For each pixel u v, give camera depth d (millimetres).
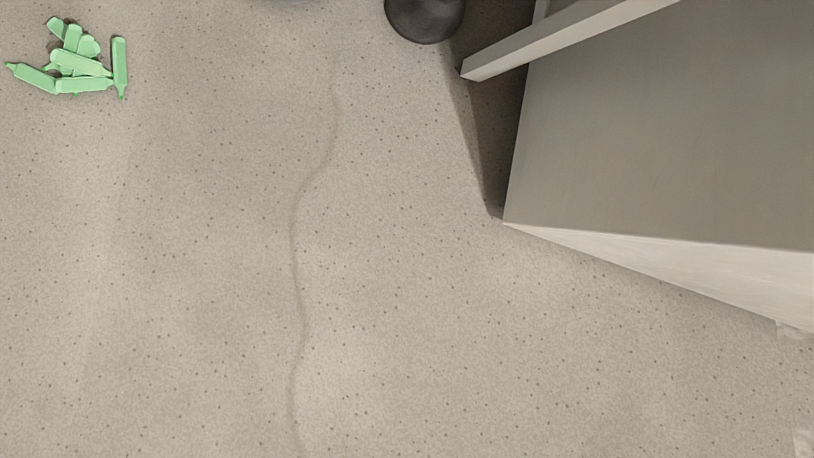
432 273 783
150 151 829
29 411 730
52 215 802
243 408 733
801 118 435
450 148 834
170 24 888
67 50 834
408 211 807
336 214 805
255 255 788
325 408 733
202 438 722
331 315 766
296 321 764
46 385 739
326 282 778
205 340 756
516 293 776
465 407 735
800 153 427
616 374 748
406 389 741
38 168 821
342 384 742
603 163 623
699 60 545
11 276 778
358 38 884
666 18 604
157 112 847
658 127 566
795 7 469
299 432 725
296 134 839
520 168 772
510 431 727
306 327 761
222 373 744
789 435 729
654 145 563
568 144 691
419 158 829
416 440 724
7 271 779
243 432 725
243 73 866
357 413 732
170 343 754
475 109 852
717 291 683
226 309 767
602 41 694
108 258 785
